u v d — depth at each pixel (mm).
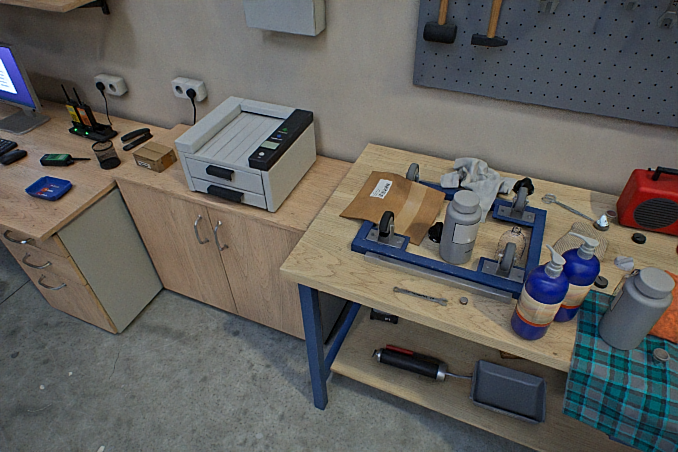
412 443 1770
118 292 2058
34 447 1788
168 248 2016
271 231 1627
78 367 2045
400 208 1405
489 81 1389
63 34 2041
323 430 1814
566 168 1488
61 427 1845
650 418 962
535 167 1530
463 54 1368
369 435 1796
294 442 1782
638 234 1308
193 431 1822
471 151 1589
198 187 1668
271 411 1876
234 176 1550
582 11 1176
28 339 2161
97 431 1830
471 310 1136
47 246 1755
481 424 1603
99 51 2018
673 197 1232
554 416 1618
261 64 1711
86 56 2073
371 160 1632
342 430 1813
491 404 1651
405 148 1693
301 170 1723
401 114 1607
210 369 2024
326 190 1699
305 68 1644
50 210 1712
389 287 1197
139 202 1864
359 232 1311
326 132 1795
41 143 2067
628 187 1326
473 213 1142
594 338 1069
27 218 1680
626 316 976
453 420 1833
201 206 1703
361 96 1625
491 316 1122
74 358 2080
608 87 1266
